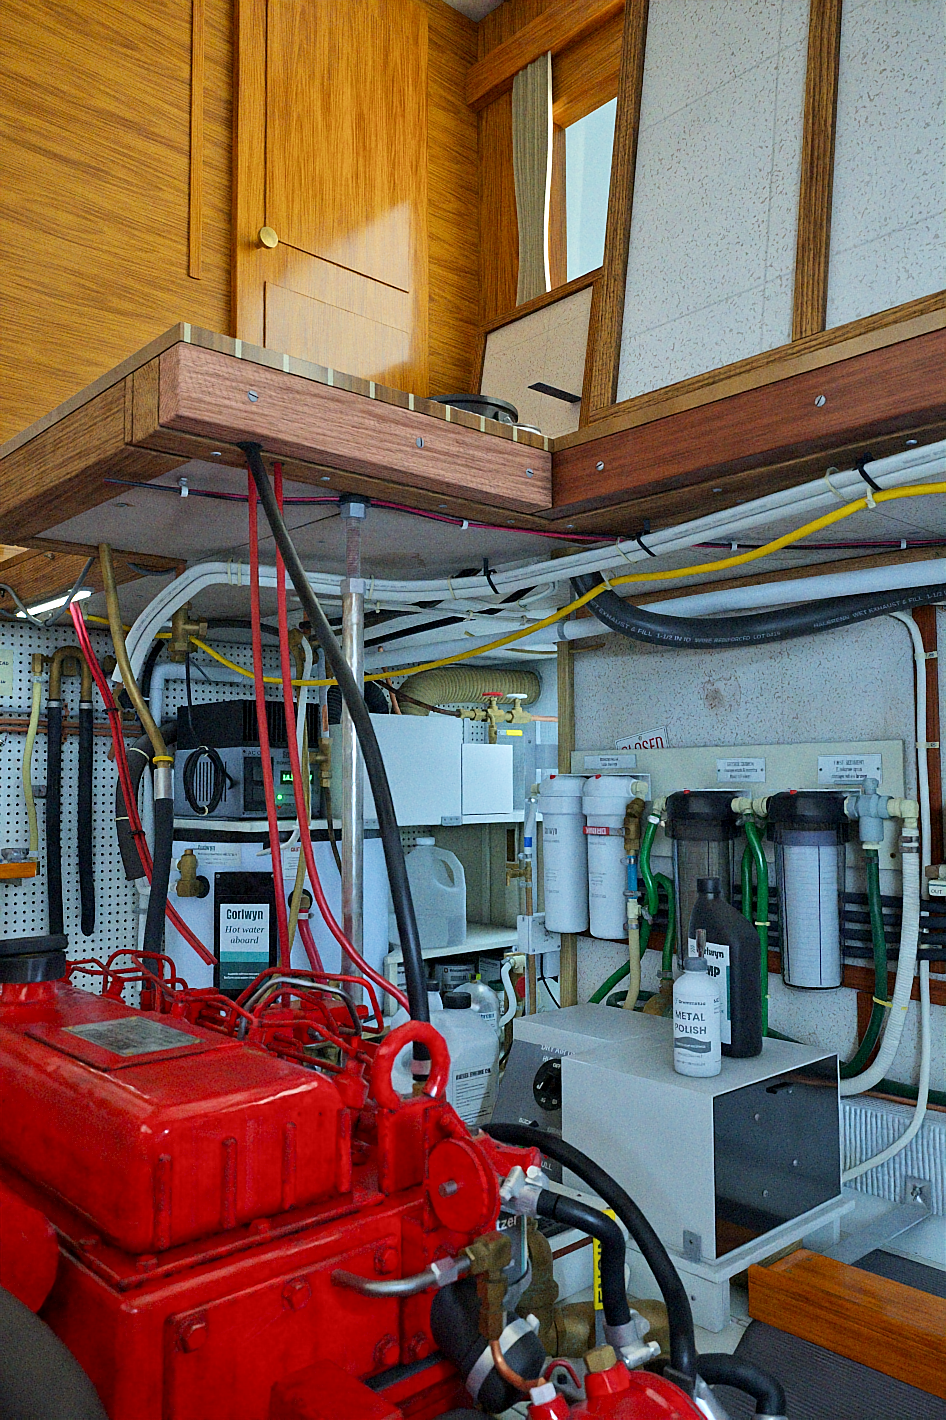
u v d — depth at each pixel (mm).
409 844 3009
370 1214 654
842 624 1610
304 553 1646
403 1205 669
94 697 2411
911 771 1627
